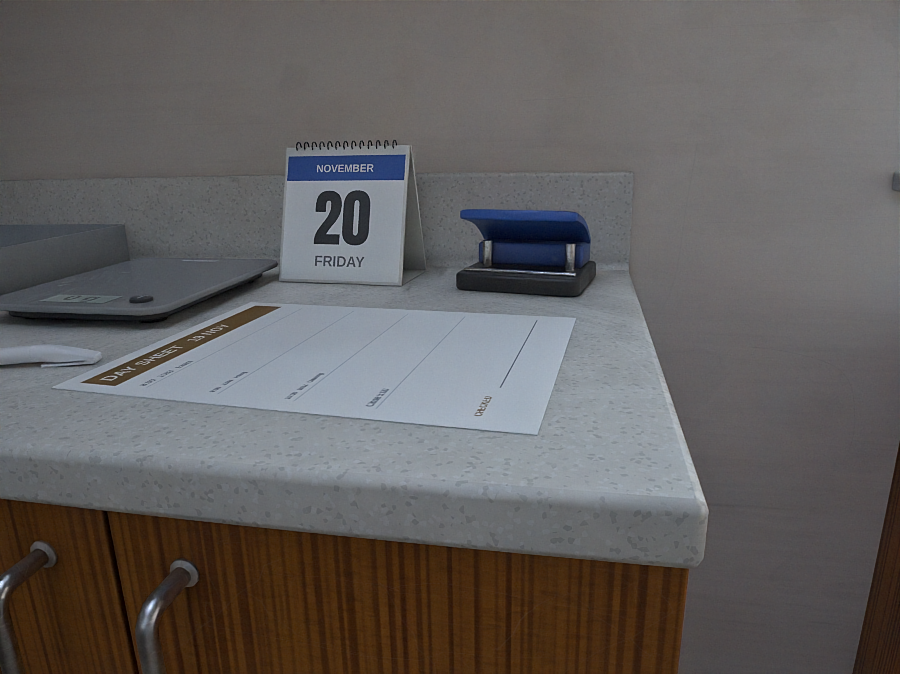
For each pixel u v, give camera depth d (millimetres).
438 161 723
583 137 687
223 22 725
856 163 645
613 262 699
